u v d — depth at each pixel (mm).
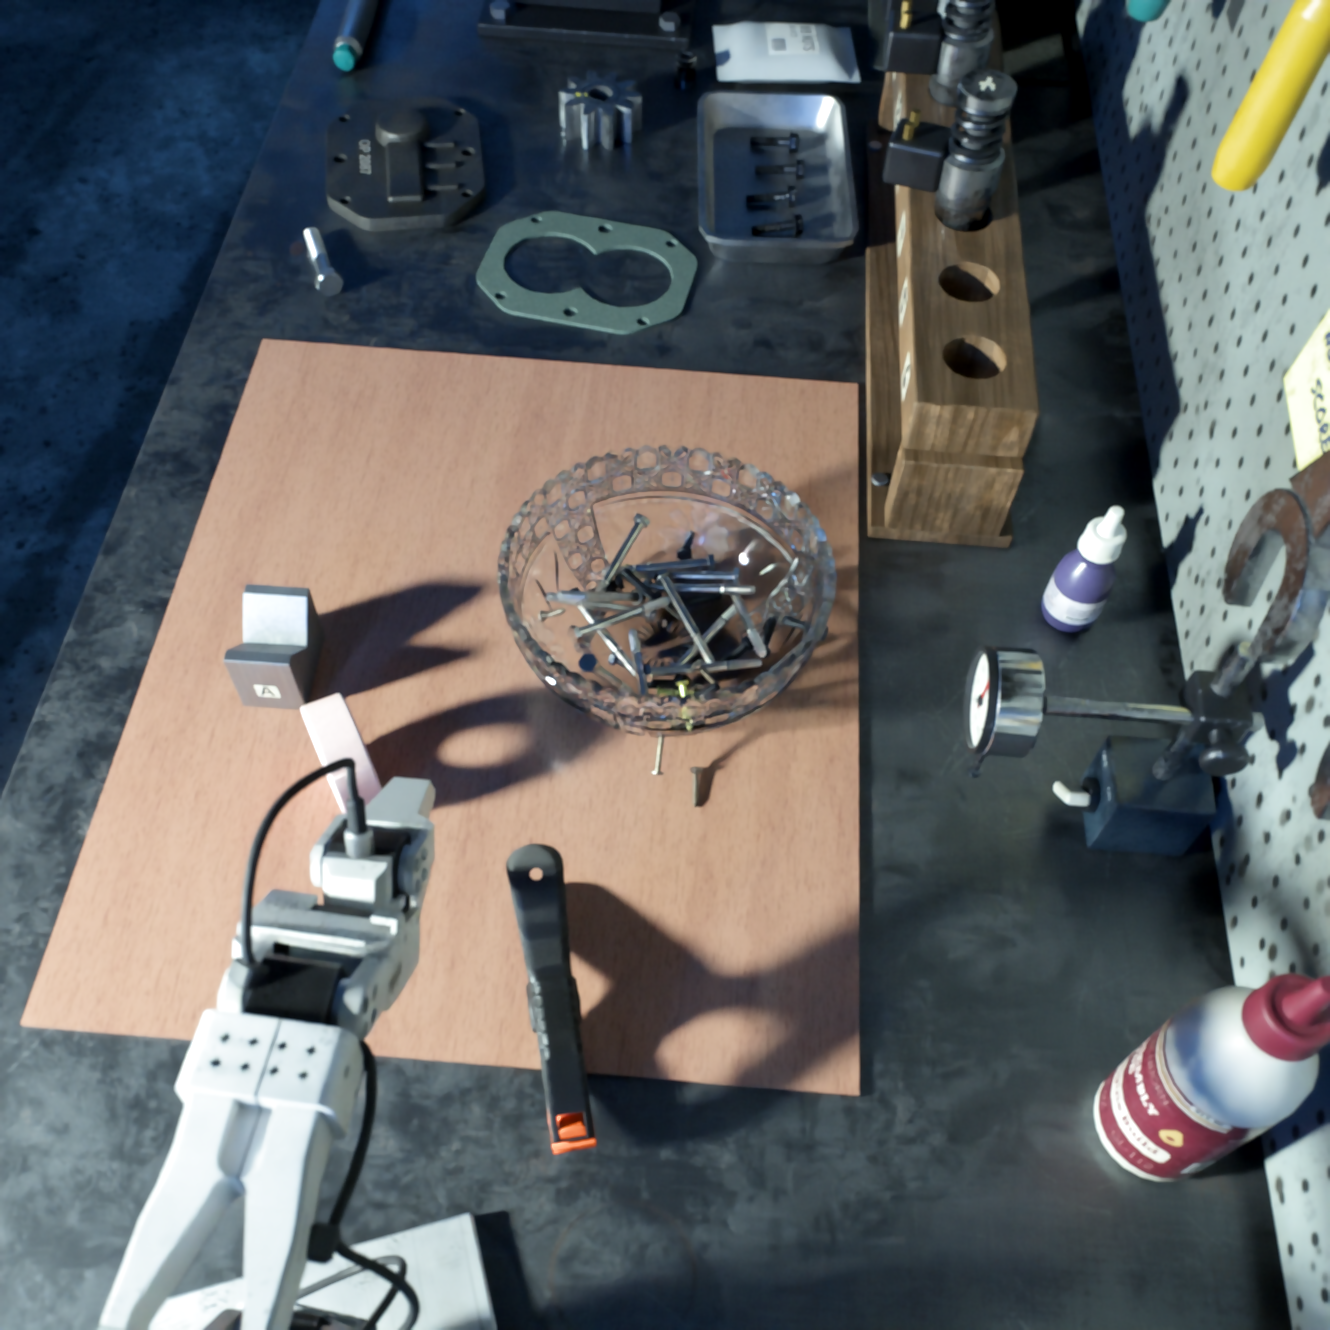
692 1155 678
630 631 820
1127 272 1008
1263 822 697
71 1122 677
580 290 1029
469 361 981
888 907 756
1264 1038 543
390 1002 493
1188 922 757
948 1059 709
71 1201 657
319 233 1047
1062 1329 638
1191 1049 579
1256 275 764
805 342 1009
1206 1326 641
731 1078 696
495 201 1089
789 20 1248
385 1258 537
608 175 1112
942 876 768
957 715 829
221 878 749
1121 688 843
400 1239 643
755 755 804
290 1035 439
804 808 785
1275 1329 641
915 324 848
